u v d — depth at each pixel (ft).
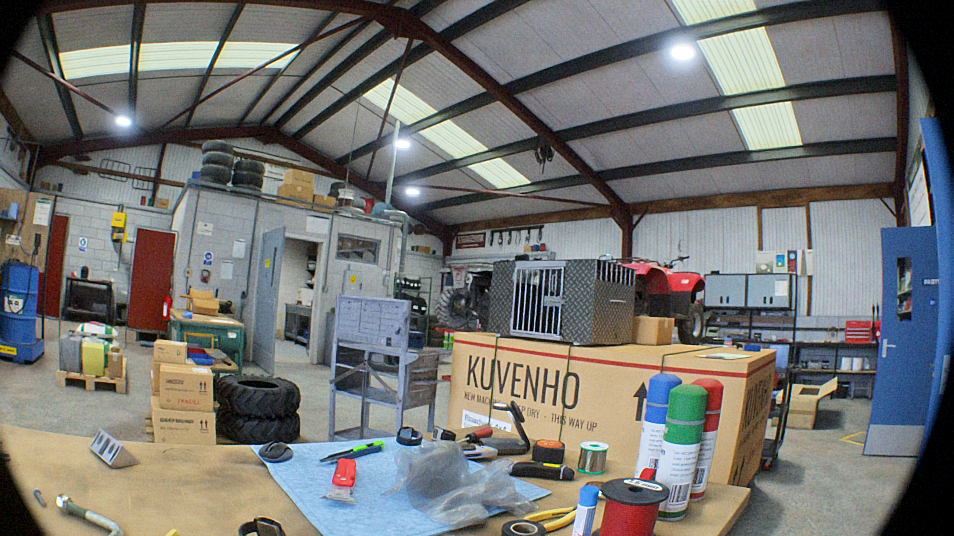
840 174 18.087
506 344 9.524
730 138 20.171
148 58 16.838
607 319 8.763
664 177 26.179
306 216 23.883
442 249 46.034
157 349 8.164
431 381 9.908
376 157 35.651
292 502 1.876
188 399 7.464
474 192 37.123
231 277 20.975
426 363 10.112
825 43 11.603
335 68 24.760
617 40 17.088
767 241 22.781
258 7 15.839
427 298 43.881
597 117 22.947
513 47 19.706
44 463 1.269
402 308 9.610
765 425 8.068
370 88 25.276
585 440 7.719
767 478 8.242
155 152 27.586
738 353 7.479
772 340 20.291
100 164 24.452
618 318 9.083
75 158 22.892
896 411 7.387
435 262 44.604
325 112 30.277
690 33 14.713
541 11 16.908
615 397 7.426
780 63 13.995
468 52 20.930
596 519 1.958
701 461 2.084
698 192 26.281
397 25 18.044
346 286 25.073
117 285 25.207
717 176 23.828
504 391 9.371
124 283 25.596
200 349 12.224
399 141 29.315
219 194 20.536
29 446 1.330
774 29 12.567
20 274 9.777
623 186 28.981
